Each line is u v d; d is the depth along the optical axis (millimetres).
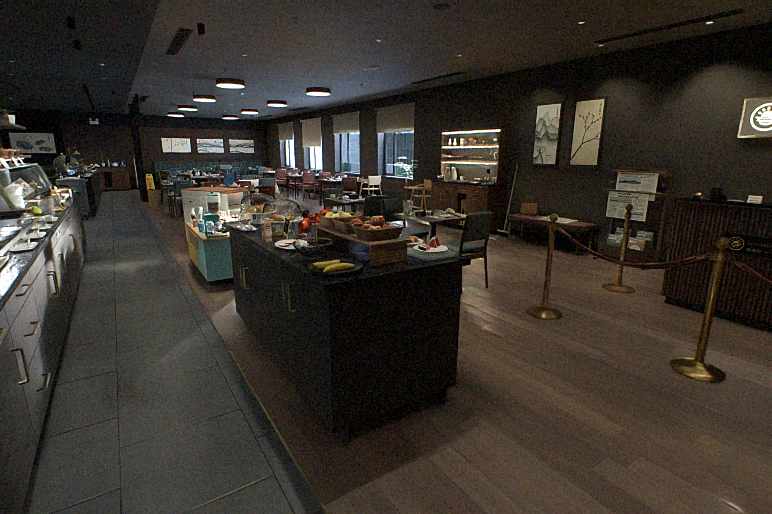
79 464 1954
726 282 3664
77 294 4275
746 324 3602
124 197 13305
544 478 1890
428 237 7285
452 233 7662
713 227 3693
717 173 4852
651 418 2324
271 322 2695
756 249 3440
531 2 3817
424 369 2294
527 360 2972
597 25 4481
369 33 4852
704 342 2769
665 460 2004
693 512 1712
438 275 2209
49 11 4126
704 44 4797
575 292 4440
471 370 2830
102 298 4167
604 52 5667
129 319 3652
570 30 4672
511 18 4275
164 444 2095
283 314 2455
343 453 2041
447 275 2247
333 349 1928
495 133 7551
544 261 5711
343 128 12368
